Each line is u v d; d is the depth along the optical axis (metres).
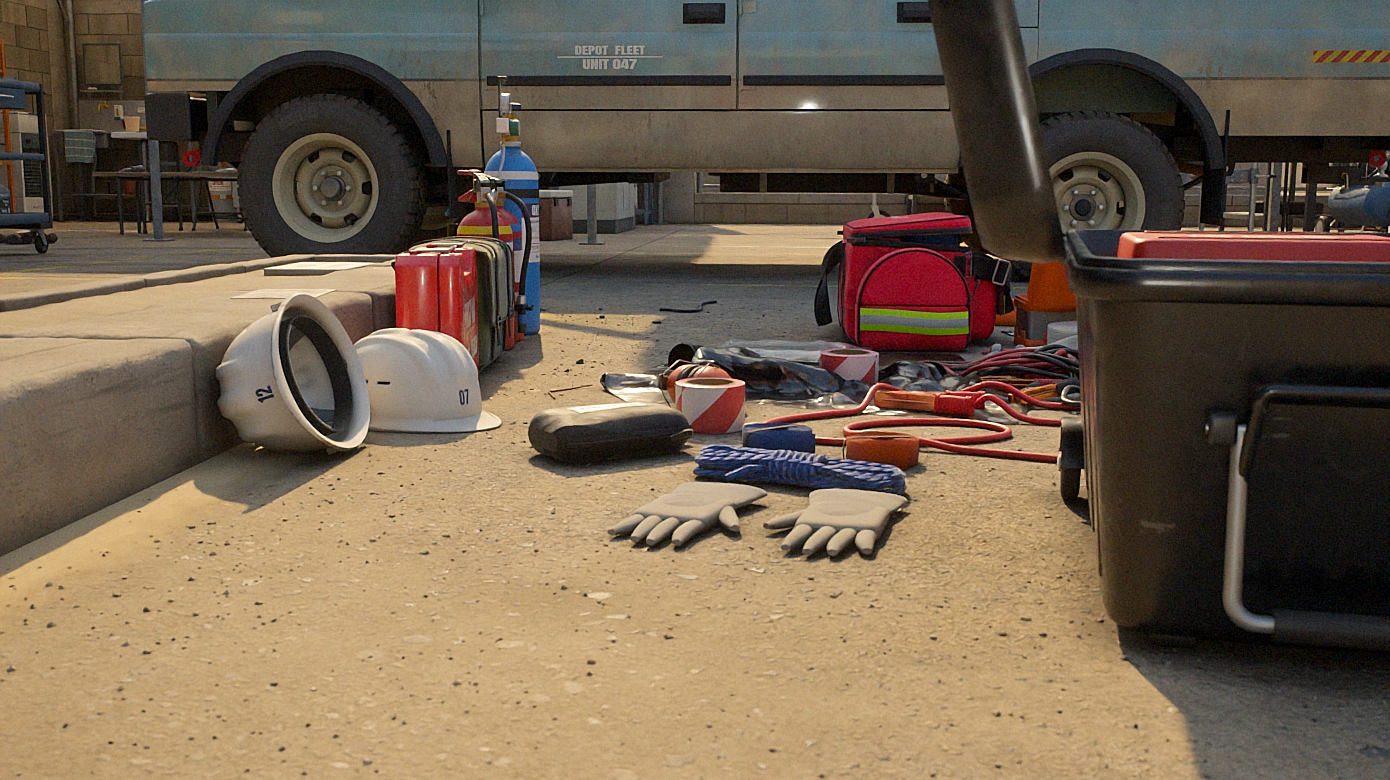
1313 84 5.251
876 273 3.175
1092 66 5.645
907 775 0.910
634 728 0.986
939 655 1.142
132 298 2.943
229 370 1.871
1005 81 1.055
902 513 1.633
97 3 13.257
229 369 1.871
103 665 1.111
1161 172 5.334
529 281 3.474
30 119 12.030
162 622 1.219
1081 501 1.699
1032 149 1.057
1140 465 1.106
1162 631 1.135
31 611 1.249
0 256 7.031
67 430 1.546
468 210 7.175
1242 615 1.069
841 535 1.465
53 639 1.173
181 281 3.381
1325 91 5.253
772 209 13.090
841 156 5.443
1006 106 1.058
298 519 1.588
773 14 5.363
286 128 5.558
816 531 1.503
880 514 1.541
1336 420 1.059
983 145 1.075
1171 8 5.255
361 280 2.980
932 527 1.567
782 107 5.410
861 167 5.461
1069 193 5.486
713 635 1.189
